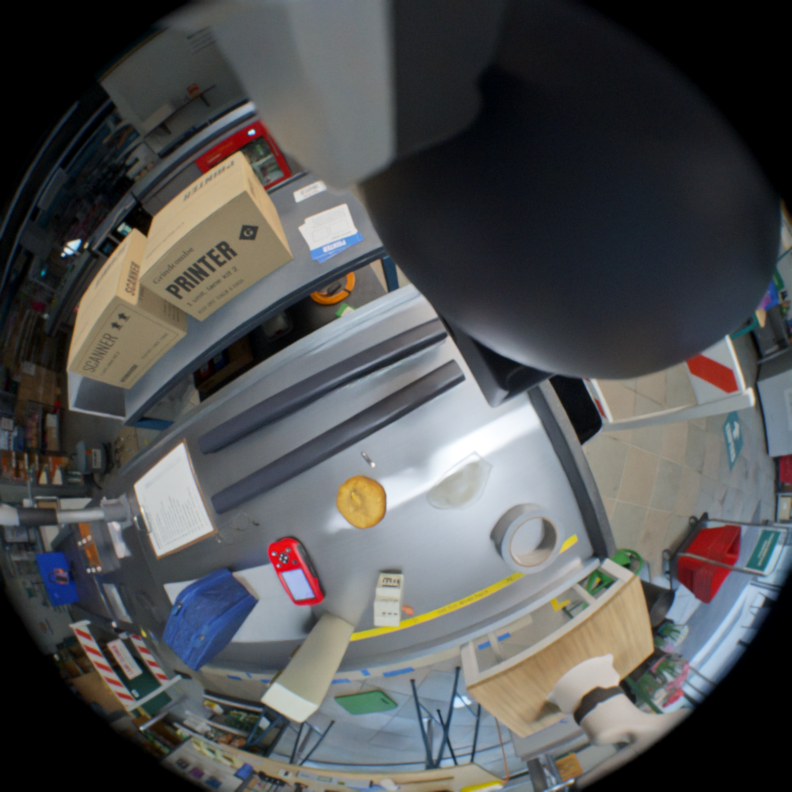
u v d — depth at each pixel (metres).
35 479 0.702
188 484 0.441
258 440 0.446
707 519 0.661
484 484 0.385
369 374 0.430
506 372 0.074
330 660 0.244
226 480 0.438
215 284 0.428
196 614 0.243
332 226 0.489
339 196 0.516
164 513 0.435
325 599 0.369
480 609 0.335
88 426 1.704
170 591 0.393
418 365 0.438
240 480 0.395
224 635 0.265
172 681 0.776
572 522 0.347
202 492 0.439
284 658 0.340
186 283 0.380
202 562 0.406
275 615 0.367
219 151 1.139
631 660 0.206
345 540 0.391
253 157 1.497
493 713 0.247
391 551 0.379
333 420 0.436
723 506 0.750
